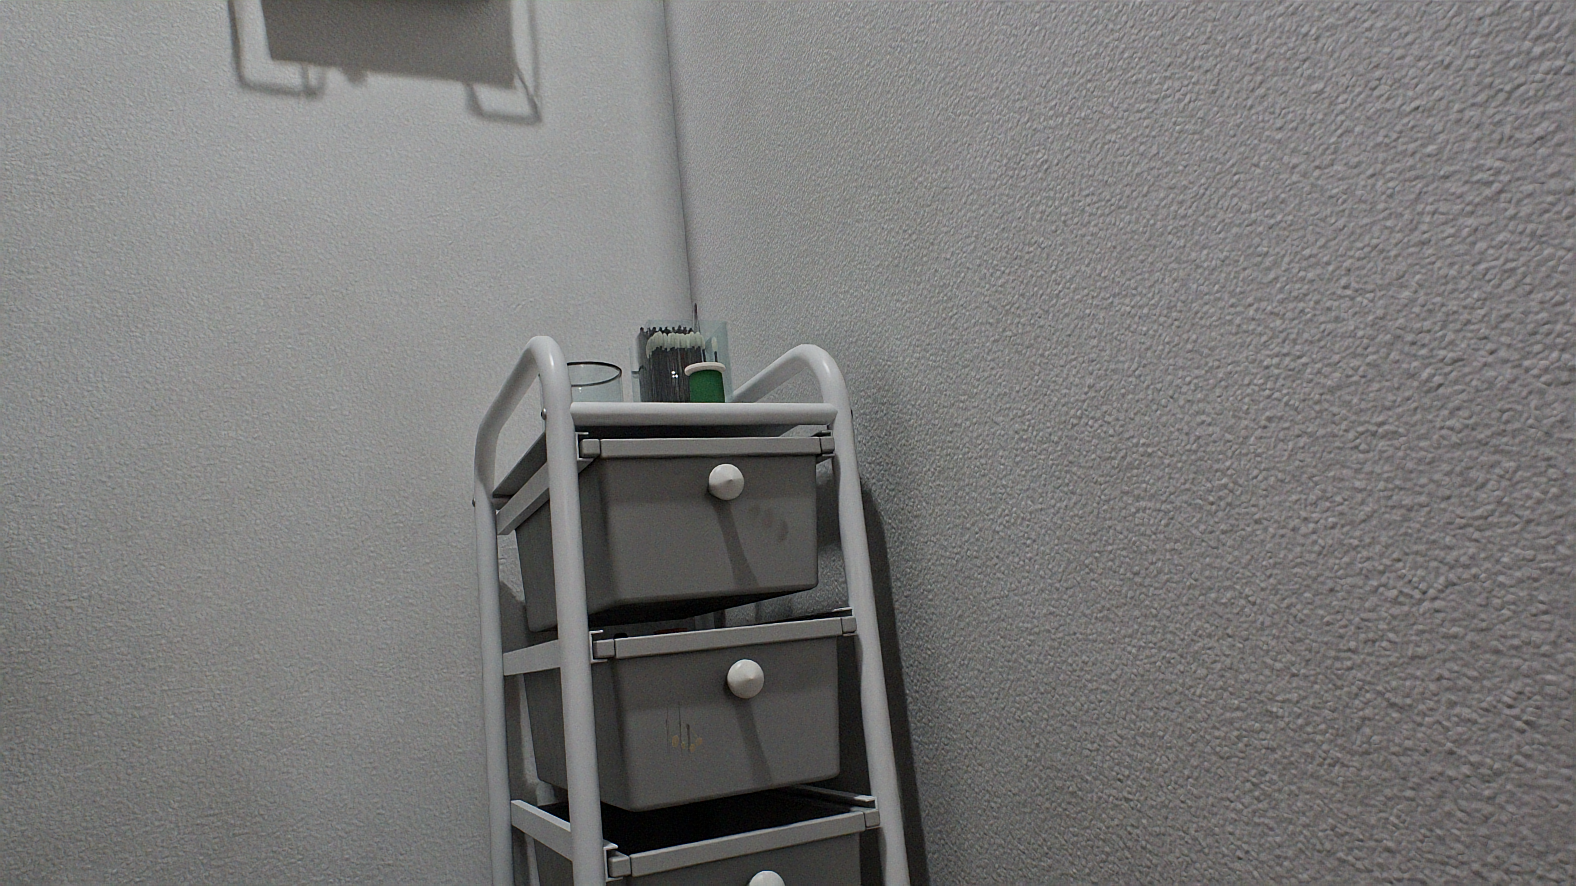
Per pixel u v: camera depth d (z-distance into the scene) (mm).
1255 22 507
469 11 1225
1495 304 406
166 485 979
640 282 1236
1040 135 656
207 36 1091
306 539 1019
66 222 995
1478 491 413
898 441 820
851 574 789
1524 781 398
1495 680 408
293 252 1077
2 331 952
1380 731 452
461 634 1059
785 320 1011
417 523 1066
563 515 702
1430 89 428
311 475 1034
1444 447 425
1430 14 428
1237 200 518
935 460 771
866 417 866
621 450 727
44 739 895
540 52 1252
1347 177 463
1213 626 535
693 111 1244
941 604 766
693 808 1038
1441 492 426
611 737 715
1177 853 559
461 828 1017
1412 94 435
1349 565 464
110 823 901
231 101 1086
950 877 760
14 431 938
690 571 741
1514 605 401
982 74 712
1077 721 631
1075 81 626
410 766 1010
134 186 1028
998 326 699
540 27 1260
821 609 948
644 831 1012
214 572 979
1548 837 391
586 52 1279
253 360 1036
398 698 1020
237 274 1049
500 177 1193
